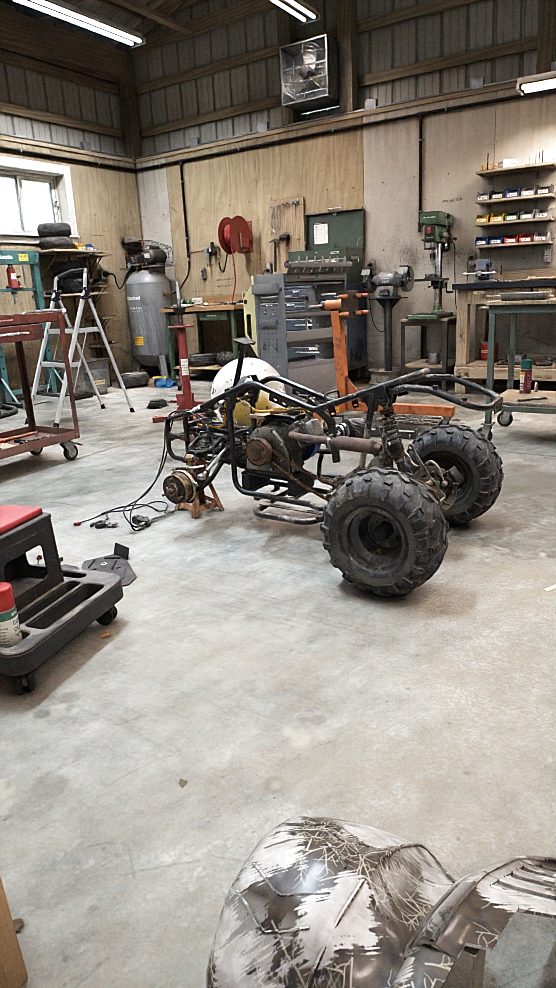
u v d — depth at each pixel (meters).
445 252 5.712
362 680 1.510
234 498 2.909
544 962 0.849
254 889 0.771
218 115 6.685
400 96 5.706
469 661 1.562
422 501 1.752
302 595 1.950
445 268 5.752
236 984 0.725
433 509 1.777
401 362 5.638
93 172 6.766
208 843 1.076
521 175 5.207
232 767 1.251
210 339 7.389
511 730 1.311
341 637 1.703
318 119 5.969
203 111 6.807
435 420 4.296
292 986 0.691
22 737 1.366
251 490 2.484
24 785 1.227
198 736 1.345
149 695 1.494
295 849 0.805
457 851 1.034
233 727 1.368
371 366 6.412
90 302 4.802
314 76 5.722
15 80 6.053
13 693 1.525
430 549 1.761
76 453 3.787
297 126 6.094
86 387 6.360
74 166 6.549
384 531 1.870
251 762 1.262
